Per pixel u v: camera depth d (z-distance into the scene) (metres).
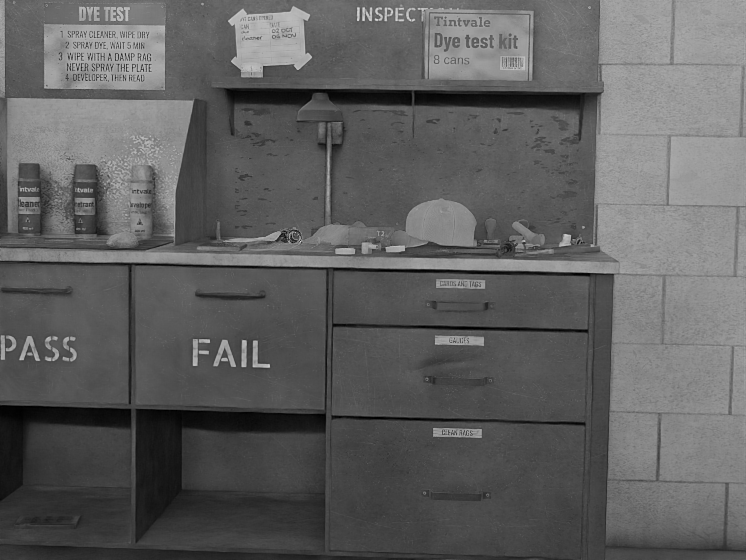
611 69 3.980
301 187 4.042
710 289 4.013
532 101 3.978
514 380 3.386
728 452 4.049
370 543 3.444
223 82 3.856
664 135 3.988
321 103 3.678
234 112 4.037
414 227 3.689
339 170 4.031
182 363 3.438
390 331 3.397
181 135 4.050
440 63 3.825
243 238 3.775
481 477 3.412
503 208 4.008
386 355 3.402
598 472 3.403
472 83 3.811
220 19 4.018
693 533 4.074
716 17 3.949
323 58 4.007
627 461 4.071
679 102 3.975
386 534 3.439
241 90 4.001
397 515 3.434
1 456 3.914
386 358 3.403
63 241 3.692
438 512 3.426
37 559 3.874
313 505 3.921
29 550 3.961
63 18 4.045
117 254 3.408
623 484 4.077
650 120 3.985
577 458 3.392
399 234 3.579
